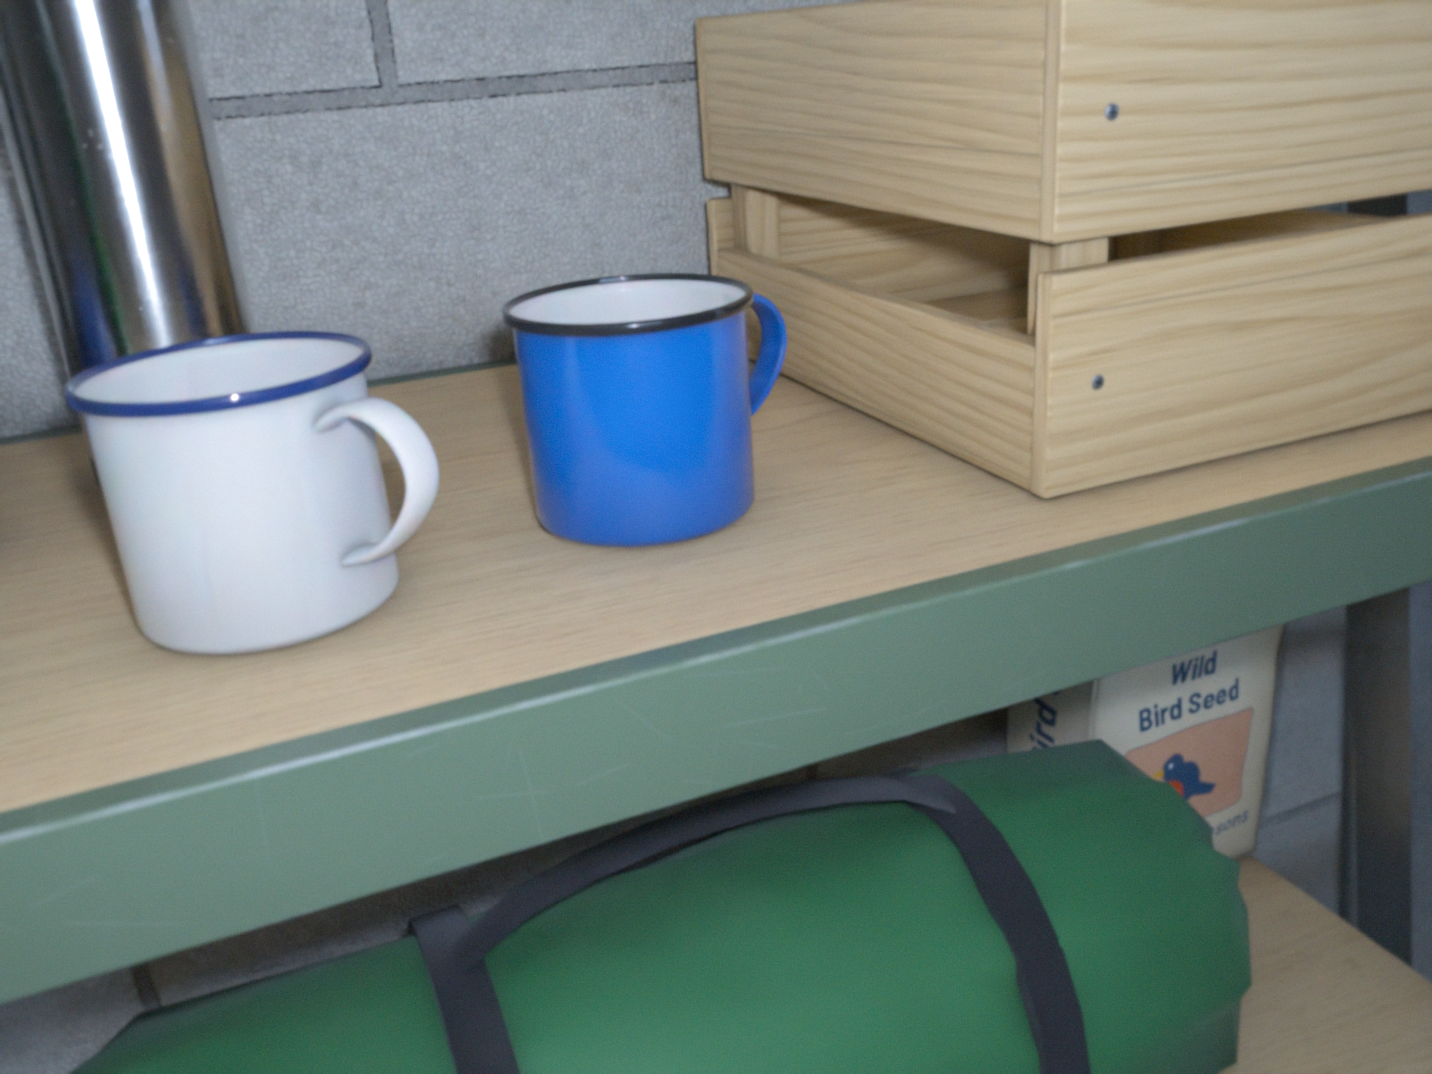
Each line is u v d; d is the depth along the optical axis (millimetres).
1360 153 450
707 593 394
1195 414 460
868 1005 571
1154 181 418
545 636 372
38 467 569
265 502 357
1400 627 838
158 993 752
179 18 473
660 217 719
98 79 453
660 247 725
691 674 351
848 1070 561
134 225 473
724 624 372
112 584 432
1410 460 465
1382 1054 737
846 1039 564
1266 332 460
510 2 650
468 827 339
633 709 347
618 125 693
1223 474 463
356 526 380
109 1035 749
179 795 304
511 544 443
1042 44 396
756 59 584
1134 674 801
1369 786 889
